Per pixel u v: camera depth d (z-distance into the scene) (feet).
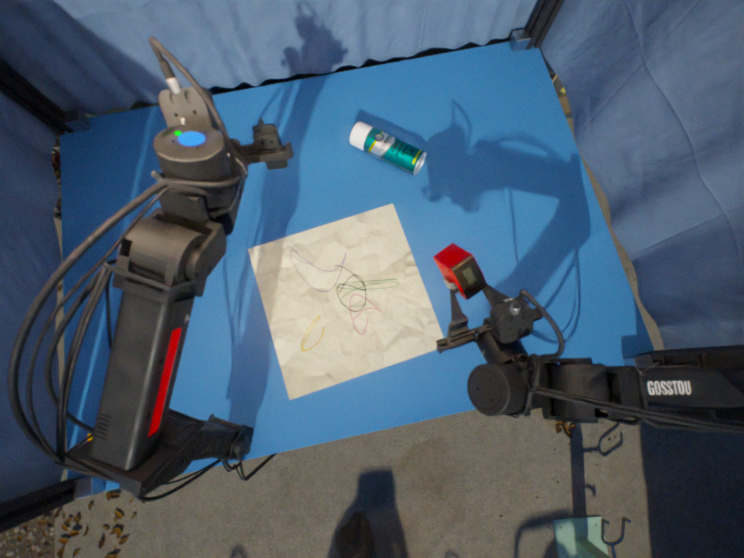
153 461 1.308
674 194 2.374
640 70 2.410
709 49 2.003
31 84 2.827
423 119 3.215
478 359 2.748
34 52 2.618
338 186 3.075
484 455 5.155
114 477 1.216
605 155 2.901
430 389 2.701
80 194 3.075
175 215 1.216
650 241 2.680
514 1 3.051
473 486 5.066
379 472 5.114
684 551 4.872
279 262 2.928
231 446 2.212
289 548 4.911
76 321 2.833
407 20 3.009
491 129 3.188
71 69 2.832
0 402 2.272
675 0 2.118
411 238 2.967
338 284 2.884
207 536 4.950
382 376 2.724
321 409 2.675
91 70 2.843
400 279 2.890
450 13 3.050
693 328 2.489
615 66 2.634
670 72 2.231
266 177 3.099
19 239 2.606
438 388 2.702
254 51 3.019
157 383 1.216
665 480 5.067
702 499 5.011
